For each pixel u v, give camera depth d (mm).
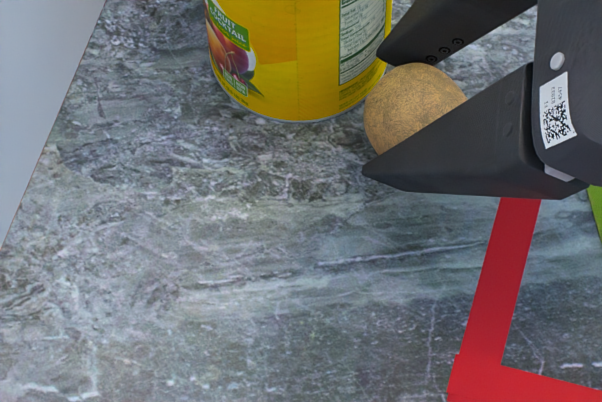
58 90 595
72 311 558
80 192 583
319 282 562
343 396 540
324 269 565
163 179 586
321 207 578
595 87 431
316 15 534
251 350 549
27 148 575
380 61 593
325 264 566
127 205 580
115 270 566
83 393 542
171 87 607
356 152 590
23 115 561
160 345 551
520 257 566
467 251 568
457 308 556
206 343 551
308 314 556
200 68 611
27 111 565
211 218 577
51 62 579
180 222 576
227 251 569
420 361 546
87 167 589
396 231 572
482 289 559
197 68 611
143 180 586
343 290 560
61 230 575
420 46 562
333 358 547
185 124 598
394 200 579
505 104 471
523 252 567
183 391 542
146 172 587
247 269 566
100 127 598
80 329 554
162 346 551
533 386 540
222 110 601
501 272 563
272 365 546
